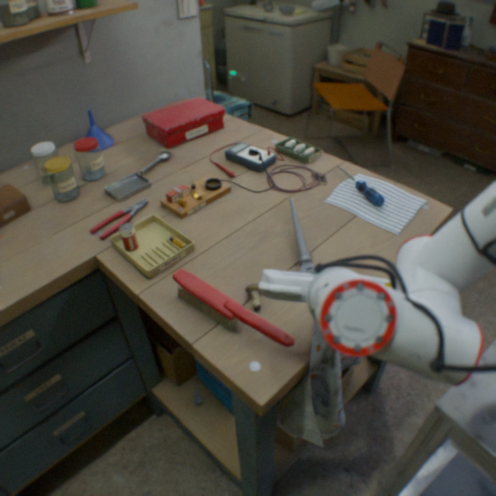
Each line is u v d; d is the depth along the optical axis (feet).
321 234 3.206
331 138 10.733
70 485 4.363
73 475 4.455
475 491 3.476
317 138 10.692
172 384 4.705
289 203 3.529
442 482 3.568
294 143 4.237
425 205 3.472
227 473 4.098
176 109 4.559
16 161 4.223
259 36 10.953
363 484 4.339
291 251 3.065
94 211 3.521
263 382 2.248
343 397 4.519
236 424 2.790
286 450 4.077
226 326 2.527
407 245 1.781
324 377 2.666
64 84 4.225
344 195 3.600
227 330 2.529
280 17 10.146
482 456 1.815
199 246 3.133
